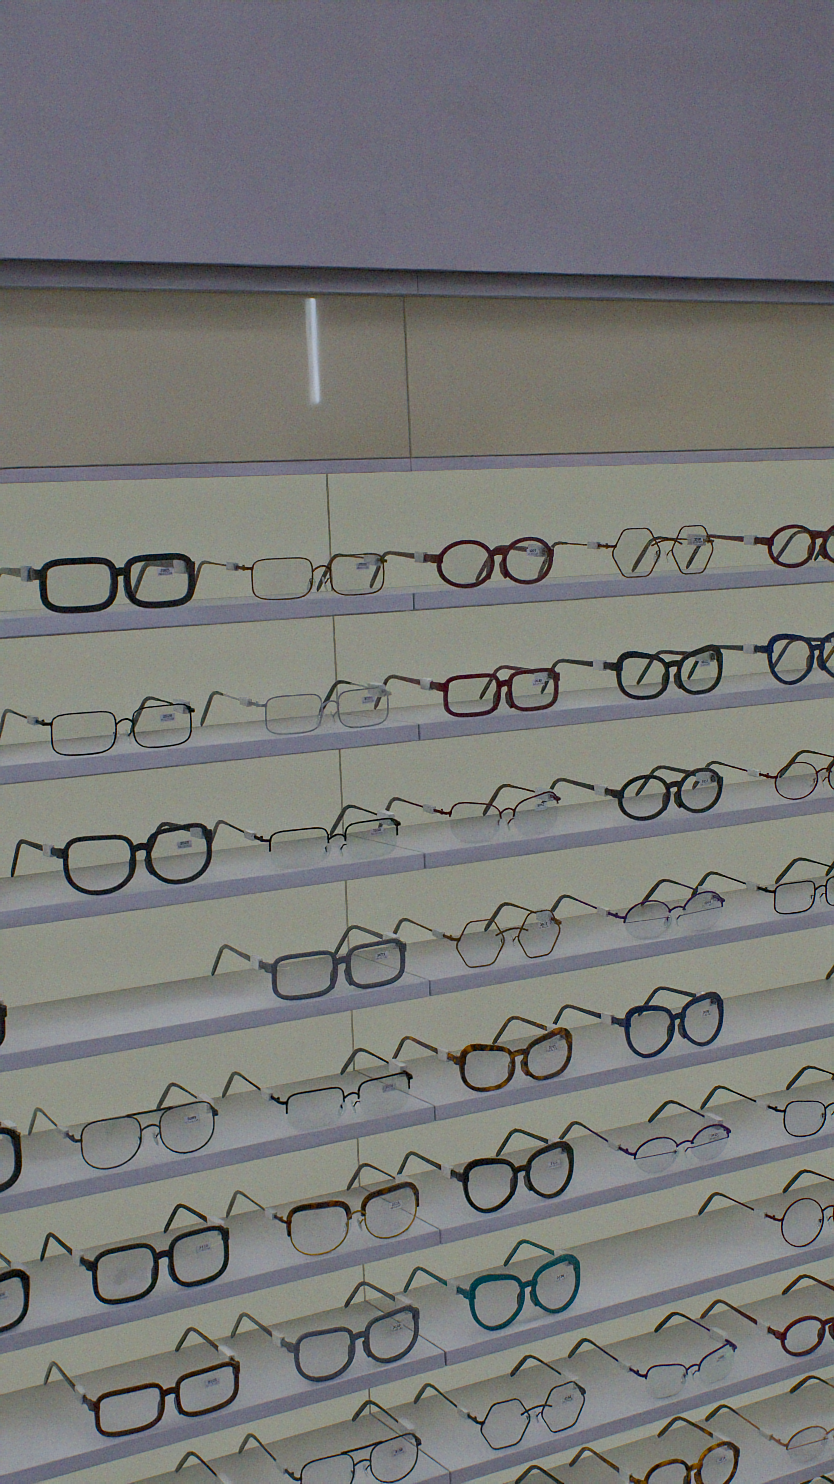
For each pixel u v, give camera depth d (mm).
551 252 1876
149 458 1735
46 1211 1914
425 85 1797
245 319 1770
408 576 2060
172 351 1738
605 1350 2242
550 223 1873
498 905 2144
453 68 1810
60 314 1686
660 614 2223
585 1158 2141
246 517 1965
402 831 2040
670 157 1936
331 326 1813
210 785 1967
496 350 1901
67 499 1873
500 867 2142
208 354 1755
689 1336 2270
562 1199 2018
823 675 2227
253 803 1991
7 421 1670
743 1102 2317
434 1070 2056
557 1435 2041
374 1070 2065
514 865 2151
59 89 1630
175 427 1745
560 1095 2203
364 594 1866
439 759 2095
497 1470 2001
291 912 2021
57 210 1637
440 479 2071
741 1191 2341
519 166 1852
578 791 2185
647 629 2216
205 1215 1998
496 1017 2153
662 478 2211
